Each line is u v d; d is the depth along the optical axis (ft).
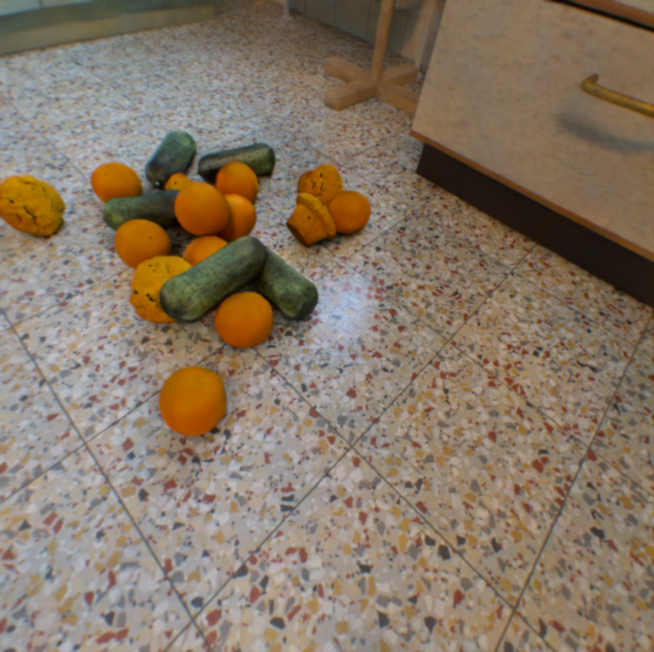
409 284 1.688
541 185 1.565
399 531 1.075
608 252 1.726
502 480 1.190
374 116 2.702
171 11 3.386
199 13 3.565
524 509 1.142
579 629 0.975
